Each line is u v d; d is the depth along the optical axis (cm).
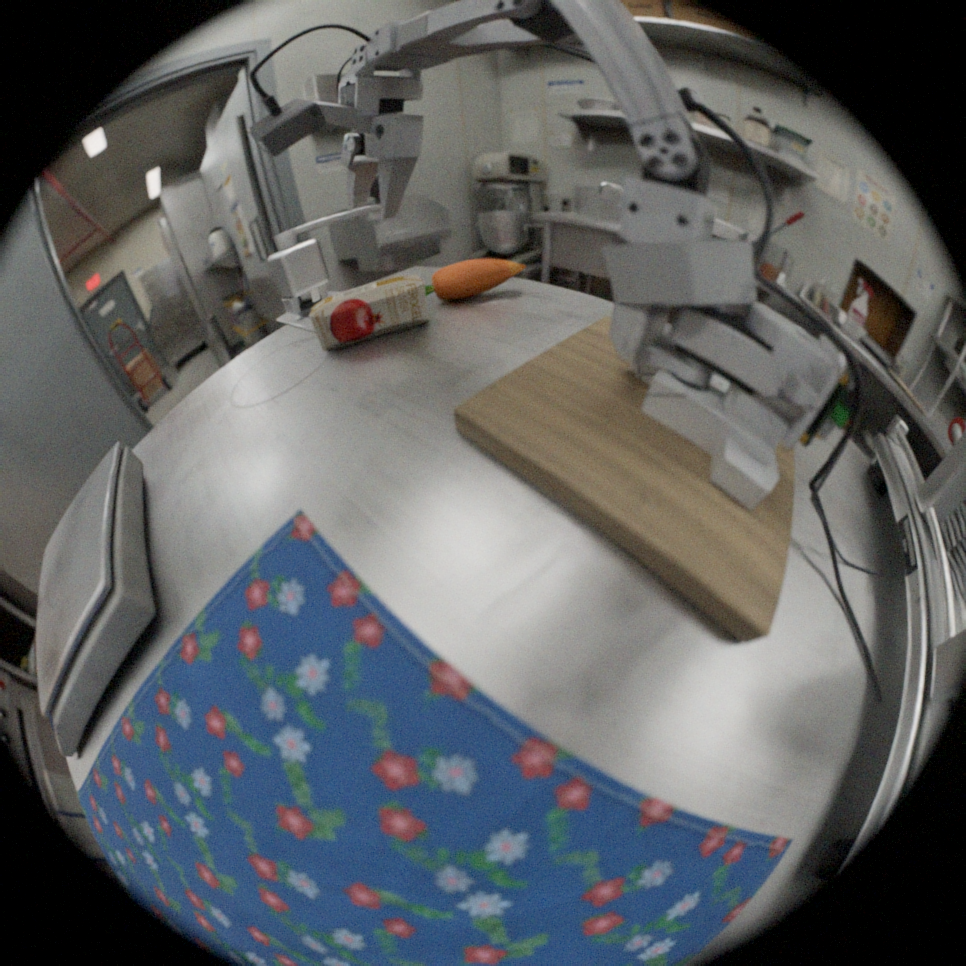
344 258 108.1
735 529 9.7
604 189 114.0
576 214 138.3
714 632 8.9
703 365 10.7
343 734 8.0
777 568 8.3
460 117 89.0
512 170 106.3
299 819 5.4
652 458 12.3
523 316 25.5
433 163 106.2
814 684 5.7
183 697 7.8
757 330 7.5
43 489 29.9
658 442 12.8
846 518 10.1
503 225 134.8
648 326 11.1
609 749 7.2
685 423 12.5
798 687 6.1
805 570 9.3
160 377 237.9
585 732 7.7
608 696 8.4
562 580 11.3
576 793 6.3
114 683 6.9
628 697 8.2
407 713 8.6
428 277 36.6
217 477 16.3
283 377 22.9
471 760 7.5
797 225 49.0
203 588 11.5
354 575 11.9
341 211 85.5
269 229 109.6
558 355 17.6
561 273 177.4
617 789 6.1
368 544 12.8
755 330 7.6
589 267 125.5
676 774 5.9
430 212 107.4
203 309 214.6
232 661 9.3
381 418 17.8
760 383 8.5
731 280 7.1
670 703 7.7
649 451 12.5
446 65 52.2
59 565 6.9
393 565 12.2
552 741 7.6
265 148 7.7
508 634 10.2
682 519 10.3
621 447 12.7
